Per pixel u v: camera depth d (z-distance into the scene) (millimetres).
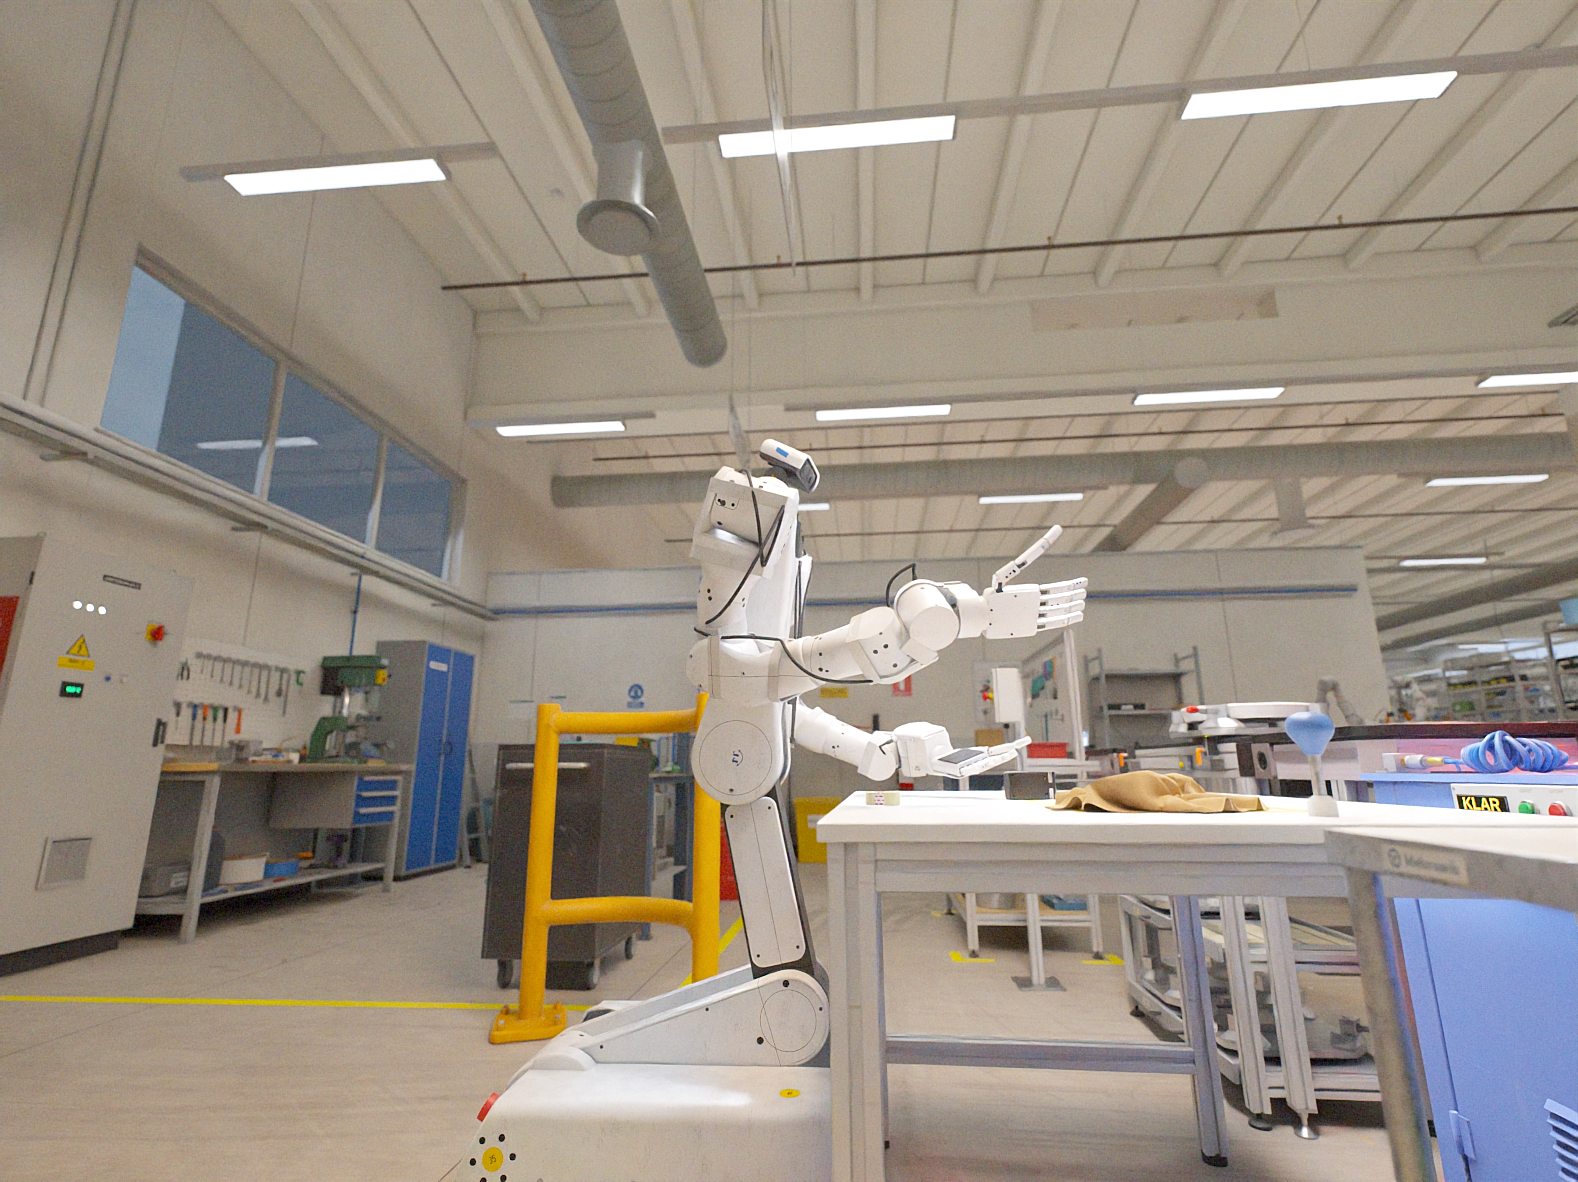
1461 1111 1249
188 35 4897
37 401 3929
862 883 786
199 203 4935
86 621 3660
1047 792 1343
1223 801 902
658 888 5623
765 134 3870
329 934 4110
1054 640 3983
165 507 4626
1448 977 1266
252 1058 2322
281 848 5457
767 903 1303
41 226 3977
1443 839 553
